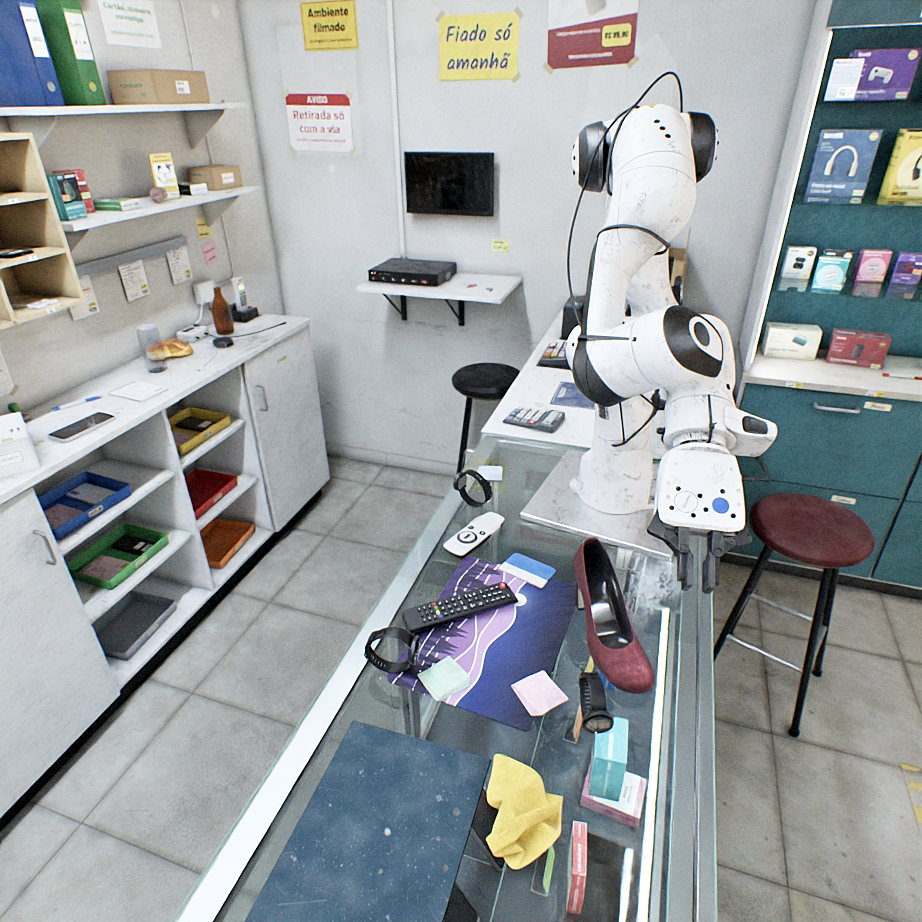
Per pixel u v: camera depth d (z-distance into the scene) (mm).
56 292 1754
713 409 774
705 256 2328
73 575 1980
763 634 2244
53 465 1593
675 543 748
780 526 1718
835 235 2150
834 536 1673
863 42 1889
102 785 1784
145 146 2143
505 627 1012
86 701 1823
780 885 1534
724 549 739
